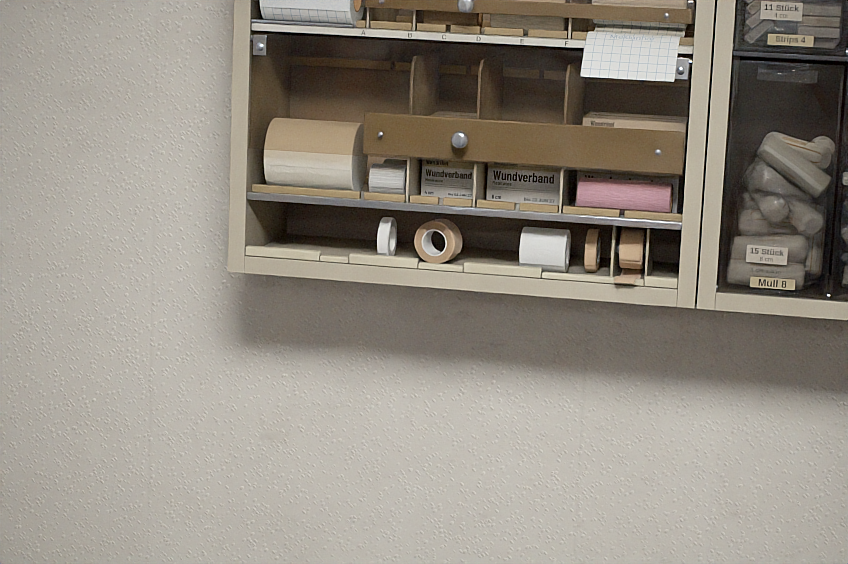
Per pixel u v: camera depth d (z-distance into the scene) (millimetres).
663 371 2319
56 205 2437
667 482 2340
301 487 2434
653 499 2347
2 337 2481
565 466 2362
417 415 2389
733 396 2307
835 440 2292
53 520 2509
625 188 2142
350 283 2378
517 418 2364
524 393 2357
